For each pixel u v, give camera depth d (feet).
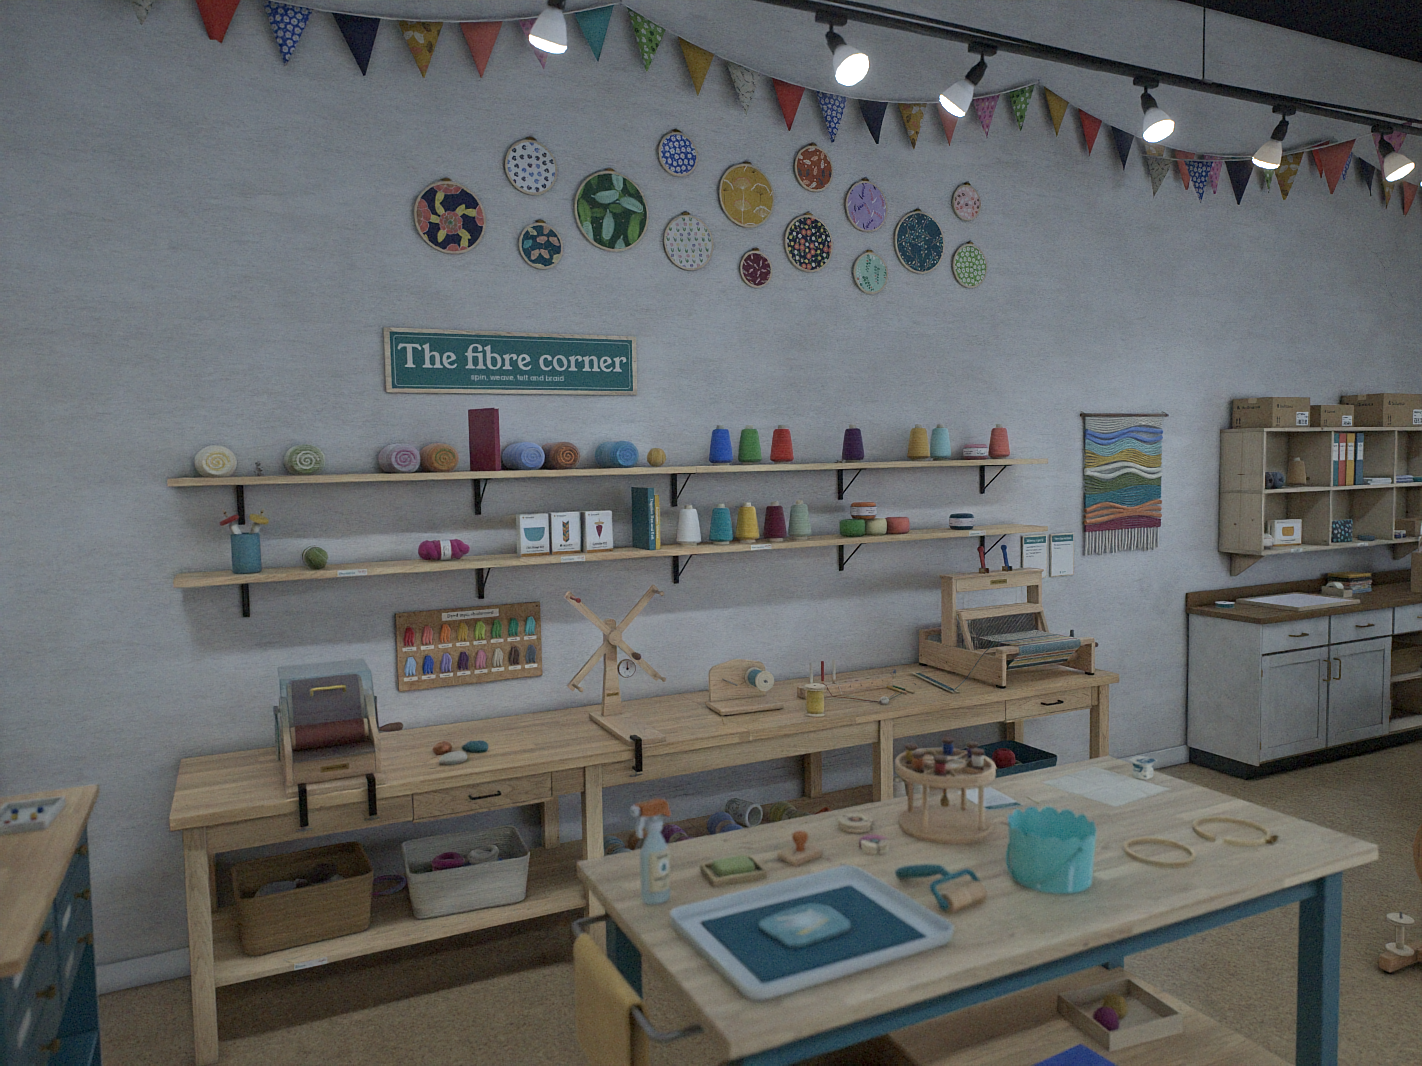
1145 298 17.517
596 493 13.337
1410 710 20.301
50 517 10.694
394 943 10.577
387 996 10.957
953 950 6.106
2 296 10.403
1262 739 17.282
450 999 10.871
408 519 12.303
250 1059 9.841
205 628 11.398
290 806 9.870
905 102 14.967
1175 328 17.879
